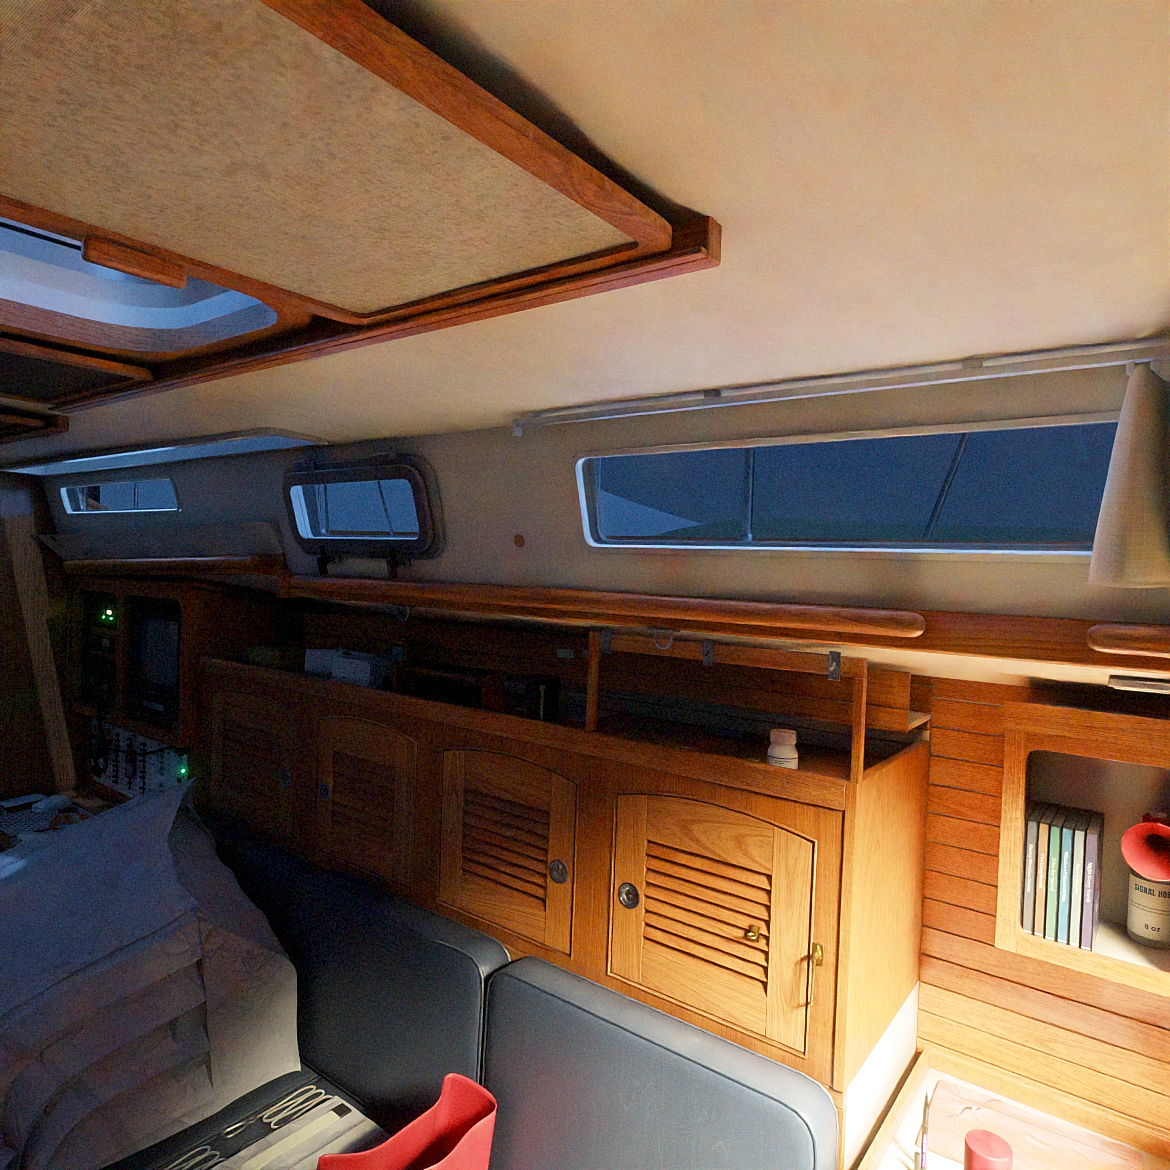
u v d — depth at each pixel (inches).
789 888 48.43
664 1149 49.14
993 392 36.17
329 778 77.26
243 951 66.74
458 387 45.22
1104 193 20.94
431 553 61.96
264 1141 61.47
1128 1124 50.55
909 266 25.99
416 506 60.62
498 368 40.91
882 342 33.10
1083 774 52.84
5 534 104.20
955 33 15.74
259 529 75.76
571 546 53.79
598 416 46.58
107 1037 60.40
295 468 69.92
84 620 111.39
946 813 58.33
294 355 36.99
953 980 58.00
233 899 72.06
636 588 51.42
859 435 40.13
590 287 26.51
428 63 15.57
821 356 35.40
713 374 39.23
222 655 94.92
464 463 57.82
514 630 81.97
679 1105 48.70
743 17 15.73
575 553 53.74
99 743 103.14
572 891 58.80
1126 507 29.85
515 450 54.51
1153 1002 50.74
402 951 64.81
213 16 14.52
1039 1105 53.53
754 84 17.68
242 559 73.99
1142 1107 51.08
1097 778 52.36
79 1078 59.93
